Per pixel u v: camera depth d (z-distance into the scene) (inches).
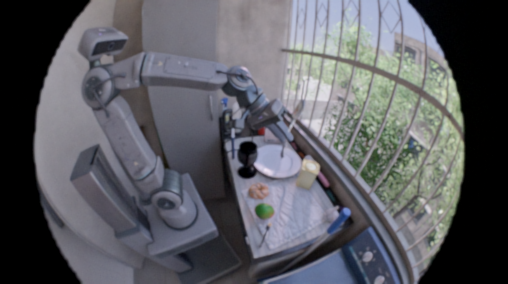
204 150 44.12
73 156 15.42
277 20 35.42
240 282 34.98
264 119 15.89
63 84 9.44
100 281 16.93
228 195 64.51
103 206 10.03
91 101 7.21
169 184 16.10
